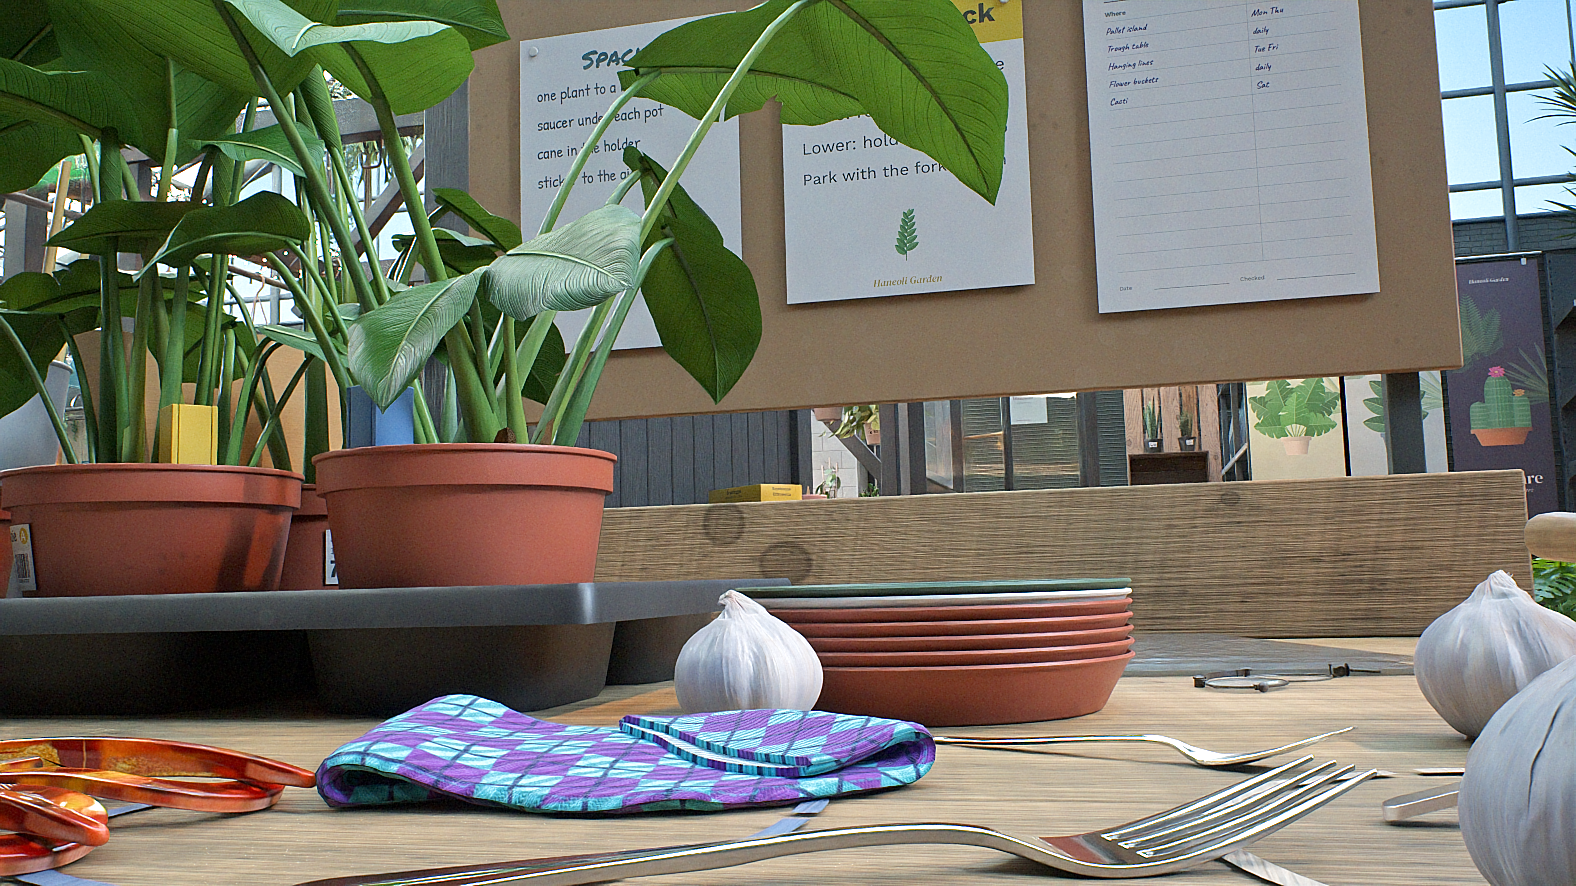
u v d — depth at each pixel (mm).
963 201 1090
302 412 1028
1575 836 158
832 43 708
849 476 14869
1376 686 578
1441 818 276
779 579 791
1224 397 11386
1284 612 980
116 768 328
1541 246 13348
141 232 644
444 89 508
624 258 491
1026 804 306
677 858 227
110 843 288
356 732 502
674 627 719
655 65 720
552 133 1194
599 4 1198
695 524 1106
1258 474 8983
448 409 671
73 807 280
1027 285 1073
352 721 545
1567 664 174
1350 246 1009
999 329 1075
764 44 651
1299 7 1035
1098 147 1066
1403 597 960
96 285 728
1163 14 1062
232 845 282
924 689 460
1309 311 1015
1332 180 1017
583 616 513
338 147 649
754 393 1124
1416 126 1008
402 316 520
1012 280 1073
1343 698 530
